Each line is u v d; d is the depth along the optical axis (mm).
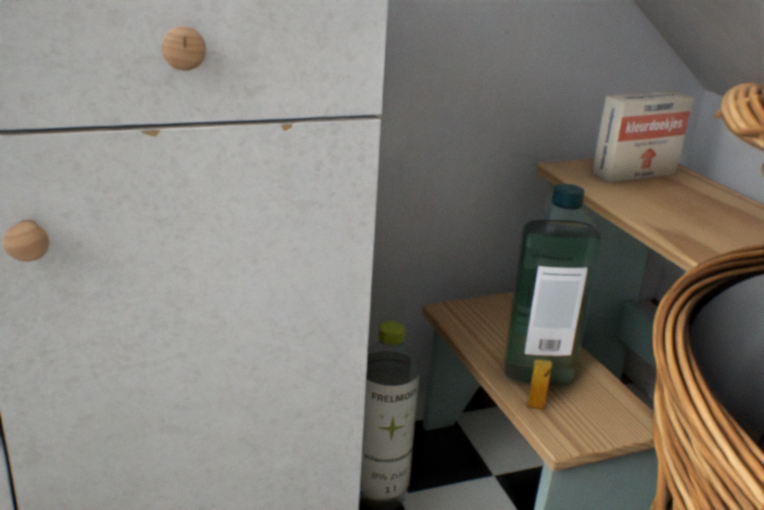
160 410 797
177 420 809
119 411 782
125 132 668
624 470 1017
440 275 1320
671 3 1115
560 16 1188
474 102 1202
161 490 840
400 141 1189
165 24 641
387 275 1285
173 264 733
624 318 1355
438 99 1180
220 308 769
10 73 620
